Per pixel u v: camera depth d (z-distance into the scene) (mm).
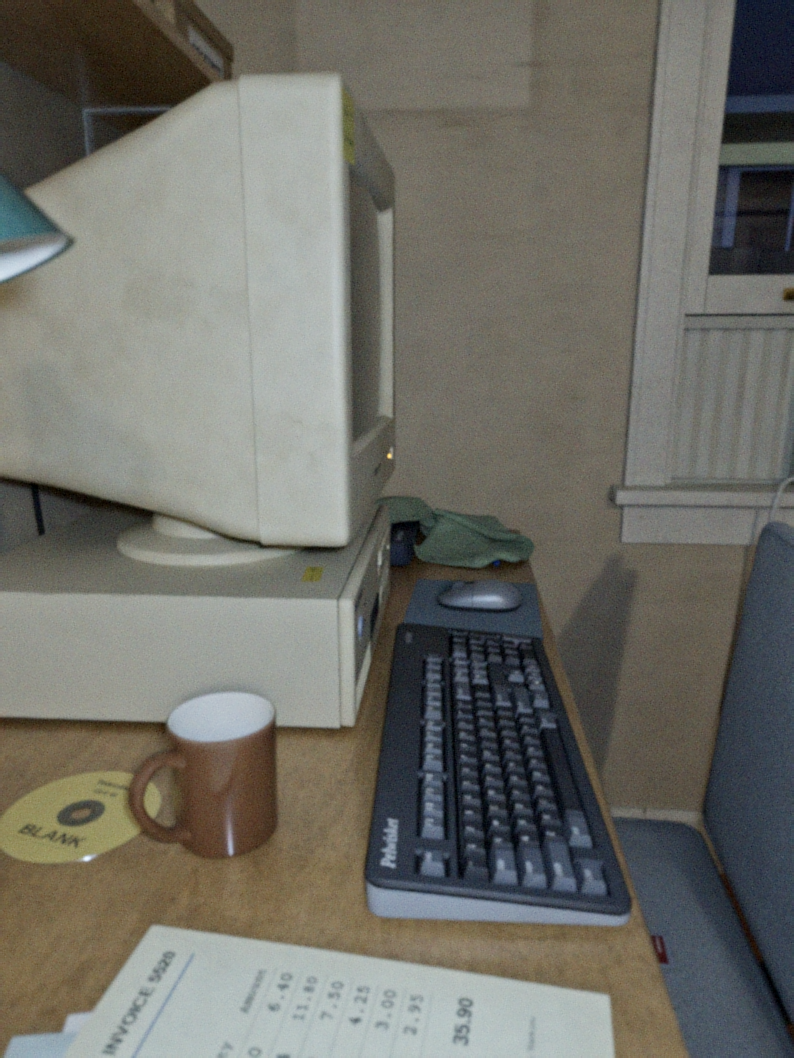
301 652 729
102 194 665
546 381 1475
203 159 630
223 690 745
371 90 1377
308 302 644
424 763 633
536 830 581
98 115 1215
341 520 687
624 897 504
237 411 676
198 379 677
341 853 577
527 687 794
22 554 860
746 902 882
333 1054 410
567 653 1603
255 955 474
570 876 512
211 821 560
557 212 1402
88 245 681
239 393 671
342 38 1360
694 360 1488
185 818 567
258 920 512
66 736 744
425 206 1416
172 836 560
